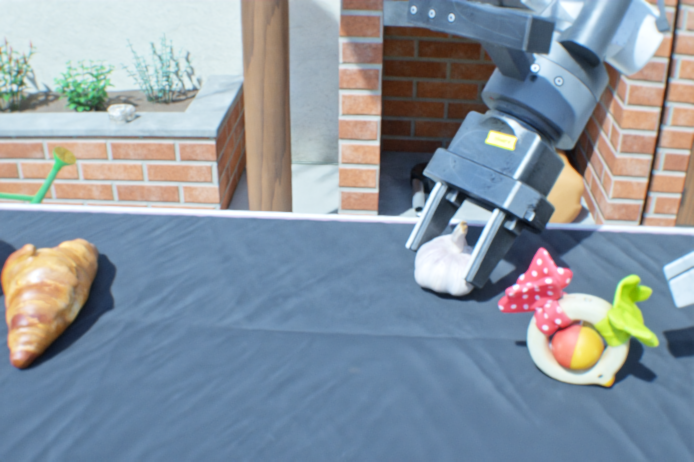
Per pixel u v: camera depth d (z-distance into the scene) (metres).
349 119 1.821
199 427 0.479
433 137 2.365
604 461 0.448
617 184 1.854
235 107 2.270
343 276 0.635
